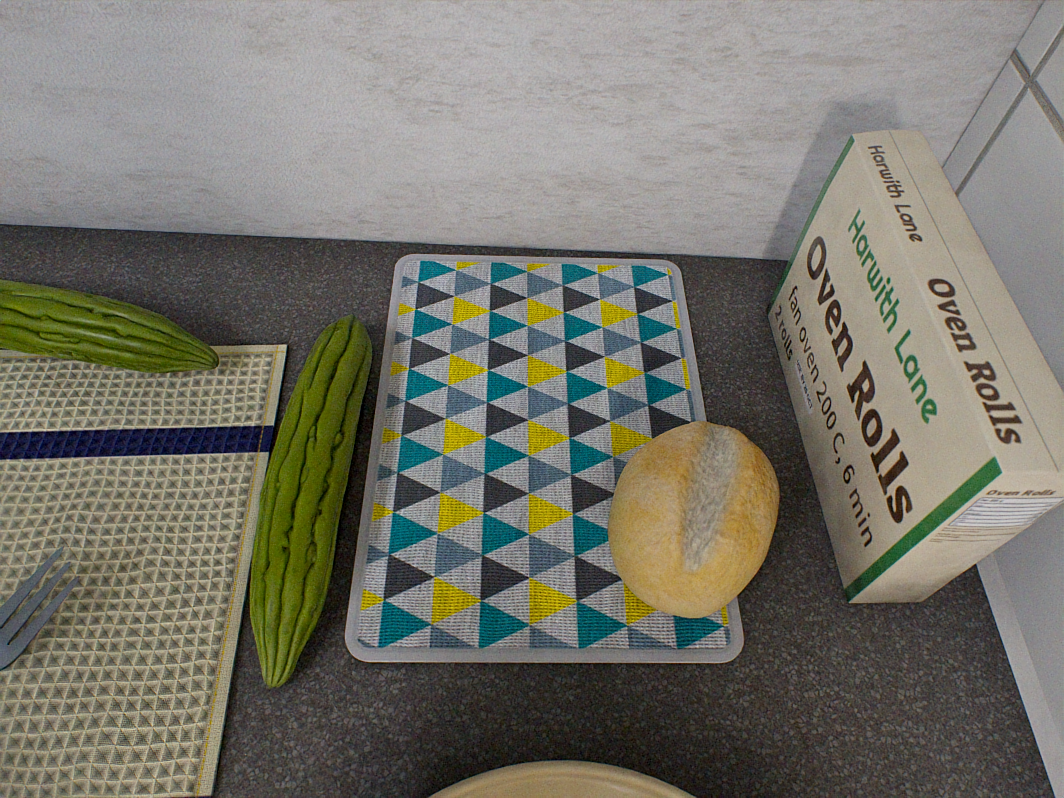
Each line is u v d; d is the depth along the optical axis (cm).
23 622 30.5
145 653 30.9
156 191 43.3
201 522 34.3
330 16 34.4
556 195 42.8
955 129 38.5
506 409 38.6
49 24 35.0
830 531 35.3
